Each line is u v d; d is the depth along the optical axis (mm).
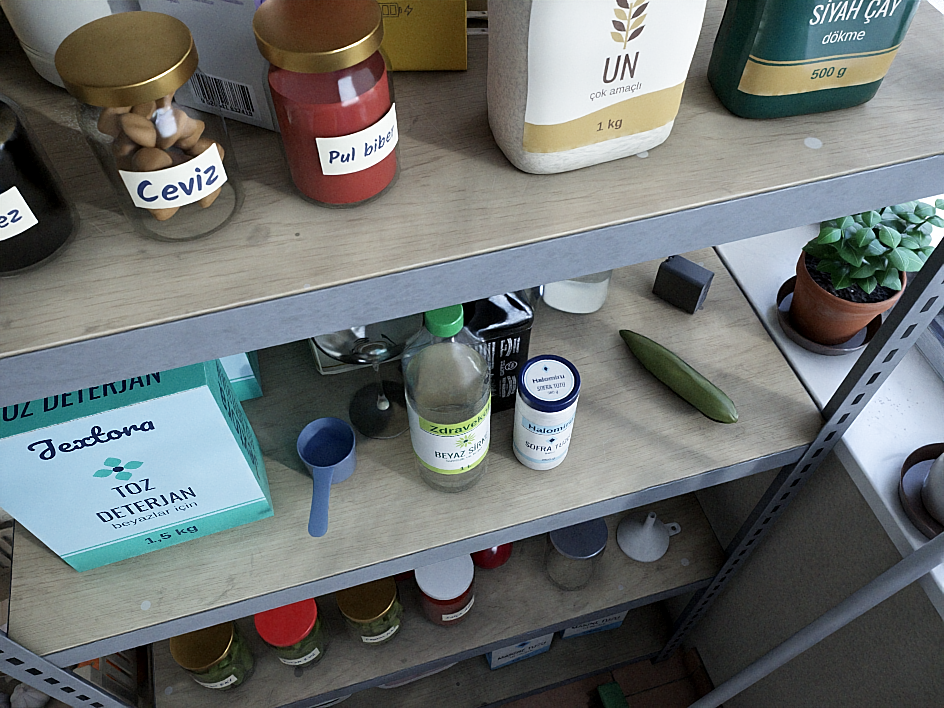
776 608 1195
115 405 600
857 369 805
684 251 509
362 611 1040
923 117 525
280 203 480
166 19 407
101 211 477
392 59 549
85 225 470
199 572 779
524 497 825
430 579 1065
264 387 910
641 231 480
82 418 595
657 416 882
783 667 1219
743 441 863
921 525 781
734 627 1367
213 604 760
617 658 1542
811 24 464
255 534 802
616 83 447
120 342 428
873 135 514
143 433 634
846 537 968
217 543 797
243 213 475
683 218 481
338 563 783
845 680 1049
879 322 929
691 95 541
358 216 473
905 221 843
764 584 1216
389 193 485
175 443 659
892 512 810
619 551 1231
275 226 468
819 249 838
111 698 870
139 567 782
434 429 716
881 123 522
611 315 970
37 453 611
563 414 751
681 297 957
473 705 1493
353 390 906
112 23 405
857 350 932
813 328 916
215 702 1103
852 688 1037
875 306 846
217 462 702
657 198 480
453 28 529
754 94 504
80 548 744
